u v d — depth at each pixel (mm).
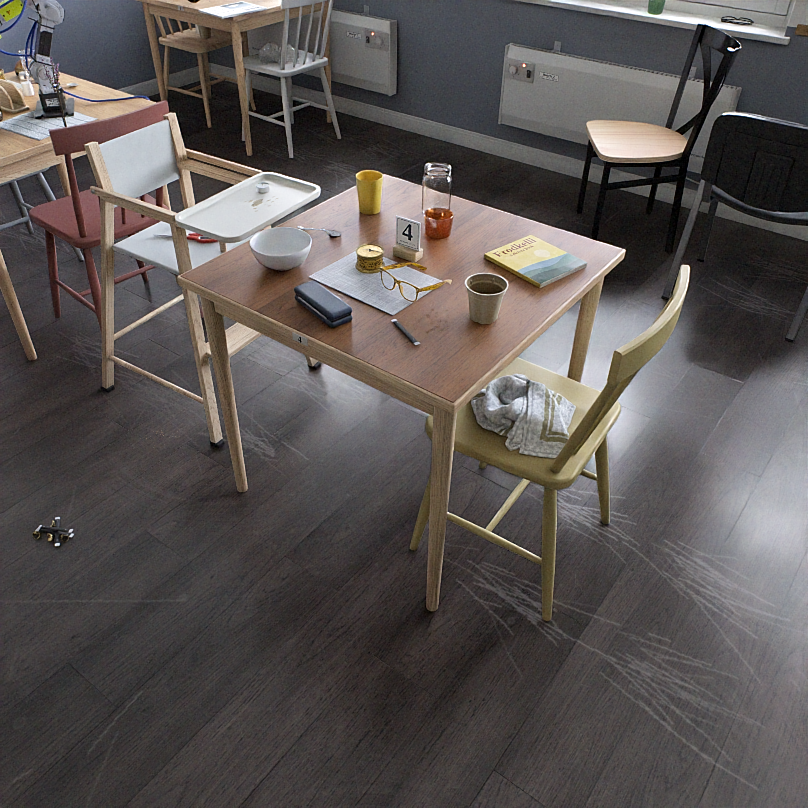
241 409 2582
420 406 1570
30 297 3122
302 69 4135
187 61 5273
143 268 2961
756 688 1804
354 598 1989
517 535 2163
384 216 2072
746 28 3340
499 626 1928
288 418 2549
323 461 2389
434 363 1549
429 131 4577
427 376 1515
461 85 4300
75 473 2335
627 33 3620
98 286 2662
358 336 1621
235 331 2385
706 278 3310
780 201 2658
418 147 4462
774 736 1713
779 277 3325
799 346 2914
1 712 1735
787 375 2769
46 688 1782
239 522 2189
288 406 2598
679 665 1848
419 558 2094
